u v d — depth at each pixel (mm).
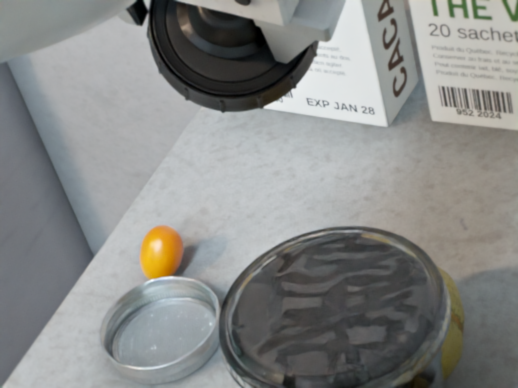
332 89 884
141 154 1387
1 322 1425
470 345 728
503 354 717
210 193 878
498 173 825
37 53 1345
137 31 1256
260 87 508
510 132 851
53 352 802
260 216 849
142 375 758
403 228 809
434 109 869
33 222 1452
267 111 930
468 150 848
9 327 1439
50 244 1485
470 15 802
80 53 1316
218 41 491
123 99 1336
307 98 903
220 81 509
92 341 801
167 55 511
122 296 798
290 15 447
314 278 569
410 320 538
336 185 854
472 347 726
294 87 521
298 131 905
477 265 771
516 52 806
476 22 803
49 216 1477
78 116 1389
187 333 787
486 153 842
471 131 861
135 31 1257
